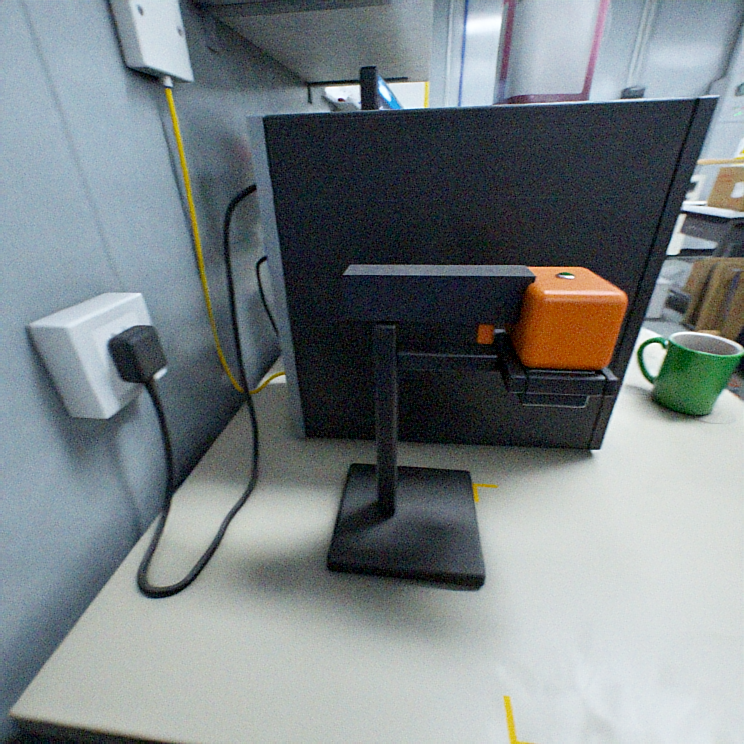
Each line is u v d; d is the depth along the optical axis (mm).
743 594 313
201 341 508
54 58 294
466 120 315
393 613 306
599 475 435
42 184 289
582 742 236
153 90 401
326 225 366
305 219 365
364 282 262
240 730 245
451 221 353
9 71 263
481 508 398
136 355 311
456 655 279
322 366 441
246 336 640
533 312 235
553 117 309
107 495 362
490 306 259
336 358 435
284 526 384
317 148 336
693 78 4142
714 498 402
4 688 275
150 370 327
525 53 325
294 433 493
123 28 349
